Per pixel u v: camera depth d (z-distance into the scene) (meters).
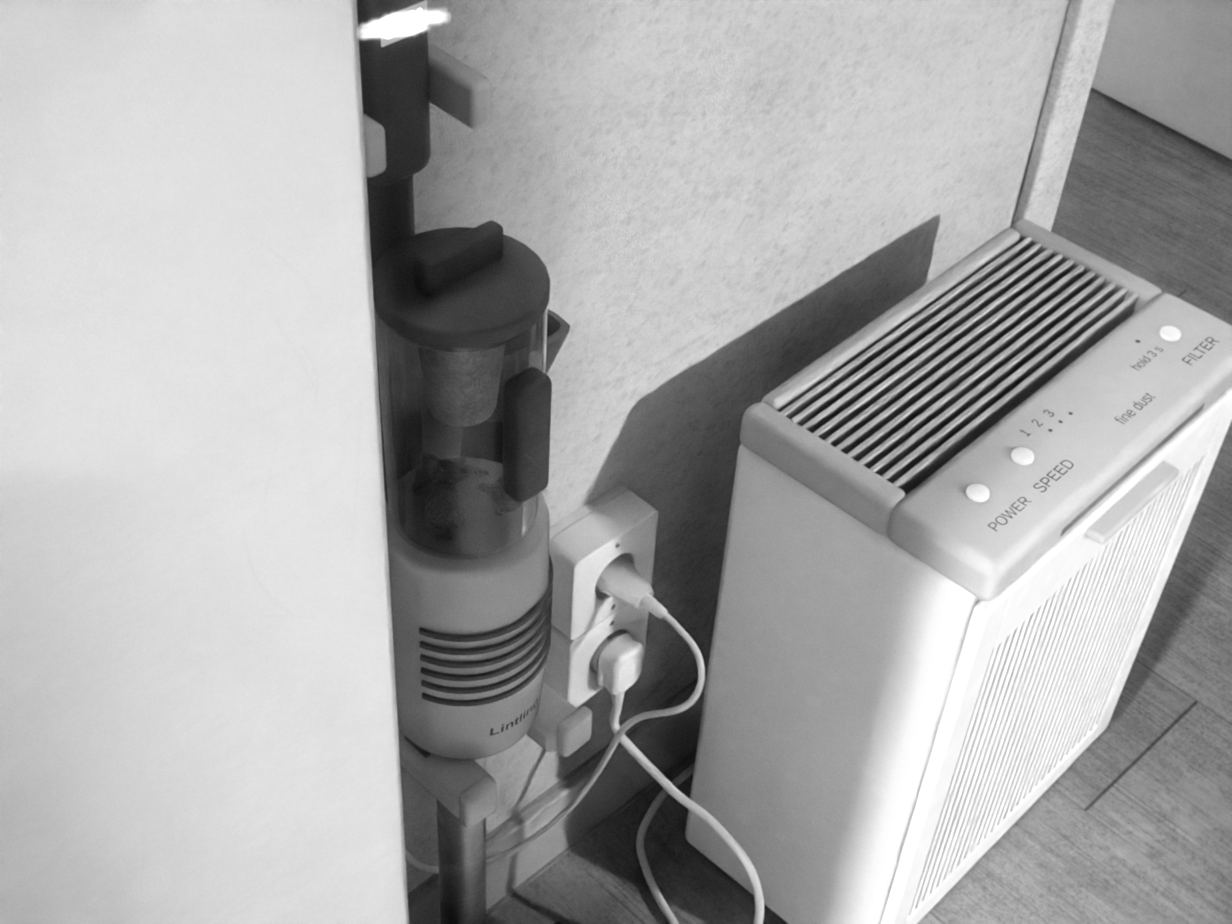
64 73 0.299
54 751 0.394
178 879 0.459
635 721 1.197
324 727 0.470
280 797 0.473
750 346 1.280
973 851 1.415
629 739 1.485
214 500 0.387
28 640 0.369
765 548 1.210
